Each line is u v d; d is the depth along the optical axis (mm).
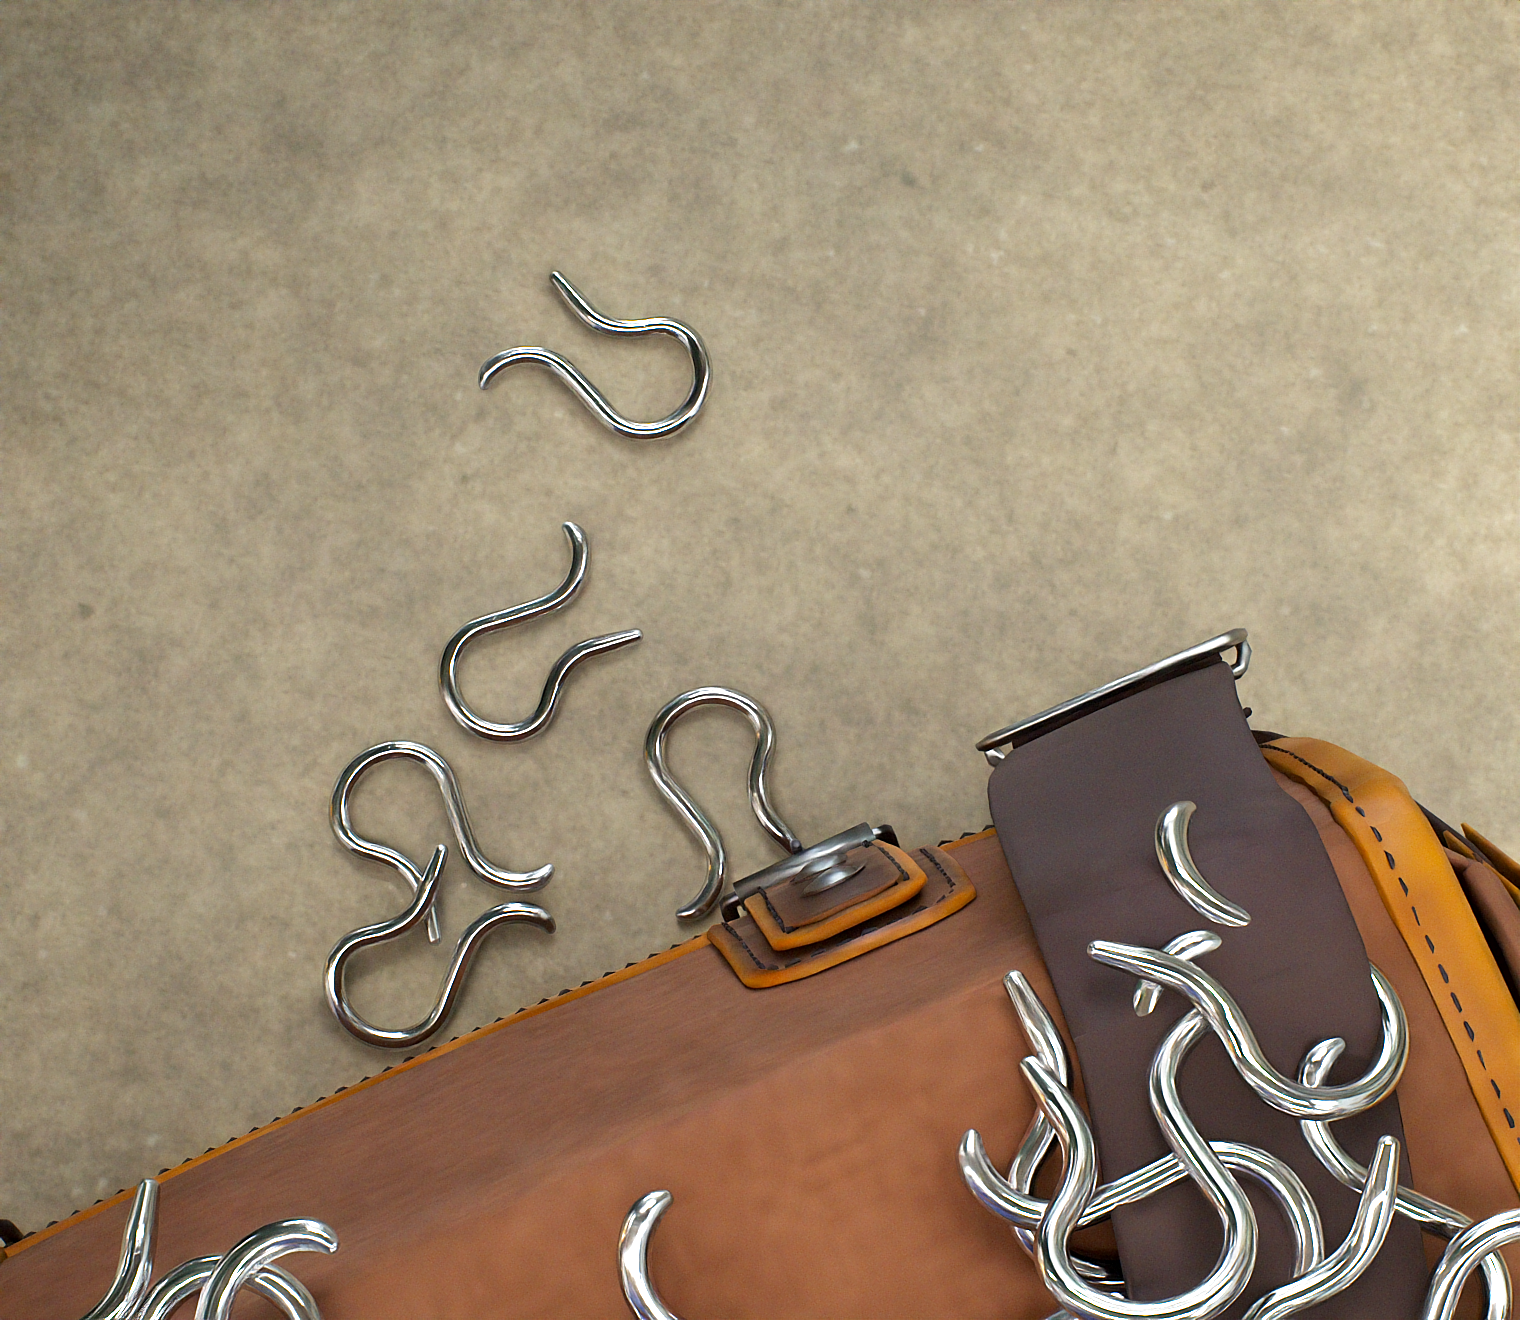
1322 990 550
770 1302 549
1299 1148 545
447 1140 627
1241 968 552
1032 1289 549
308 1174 648
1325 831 569
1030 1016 550
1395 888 560
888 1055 554
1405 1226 544
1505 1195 557
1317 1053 545
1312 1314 537
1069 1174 535
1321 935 553
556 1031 682
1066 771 627
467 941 868
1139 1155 544
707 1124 553
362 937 866
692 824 874
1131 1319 521
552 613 884
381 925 867
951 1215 551
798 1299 549
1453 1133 558
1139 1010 551
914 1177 551
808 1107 552
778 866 761
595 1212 550
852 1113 551
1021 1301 549
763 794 875
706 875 873
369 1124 669
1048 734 688
